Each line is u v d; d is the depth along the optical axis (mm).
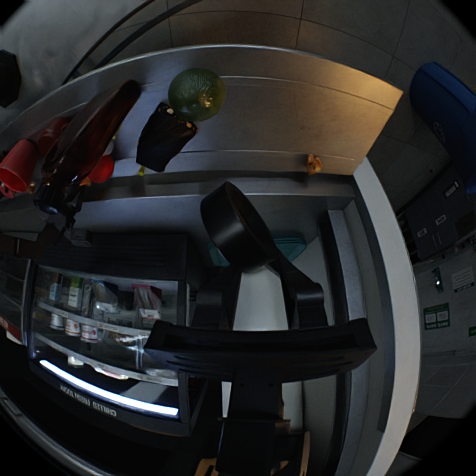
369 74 181
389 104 218
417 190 1768
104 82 188
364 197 378
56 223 280
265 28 585
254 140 328
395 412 135
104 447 433
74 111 212
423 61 434
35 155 246
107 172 310
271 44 669
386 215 356
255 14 514
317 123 286
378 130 277
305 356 74
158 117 248
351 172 401
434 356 1169
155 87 216
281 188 403
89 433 525
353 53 621
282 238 601
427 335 1547
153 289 570
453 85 298
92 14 117
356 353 74
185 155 351
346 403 276
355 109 247
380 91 201
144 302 573
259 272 922
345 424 236
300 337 93
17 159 191
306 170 402
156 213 449
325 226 524
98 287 554
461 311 995
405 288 273
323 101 245
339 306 414
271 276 909
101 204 395
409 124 956
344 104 243
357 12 369
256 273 919
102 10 119
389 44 469
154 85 213
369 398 221
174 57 181
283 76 213
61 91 169
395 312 252
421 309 1874
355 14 386
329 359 80
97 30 158
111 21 153
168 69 196
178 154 347
